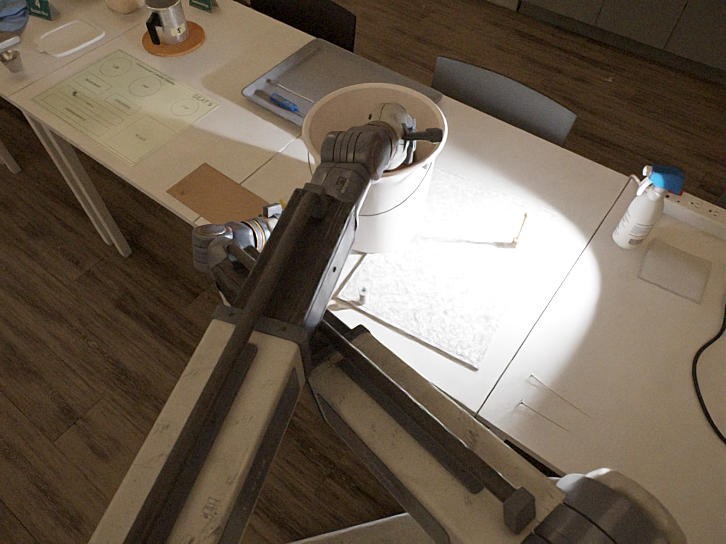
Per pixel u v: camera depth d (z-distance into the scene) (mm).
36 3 1710
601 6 2761
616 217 1243
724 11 2456
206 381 445
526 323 1082
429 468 443
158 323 1930
